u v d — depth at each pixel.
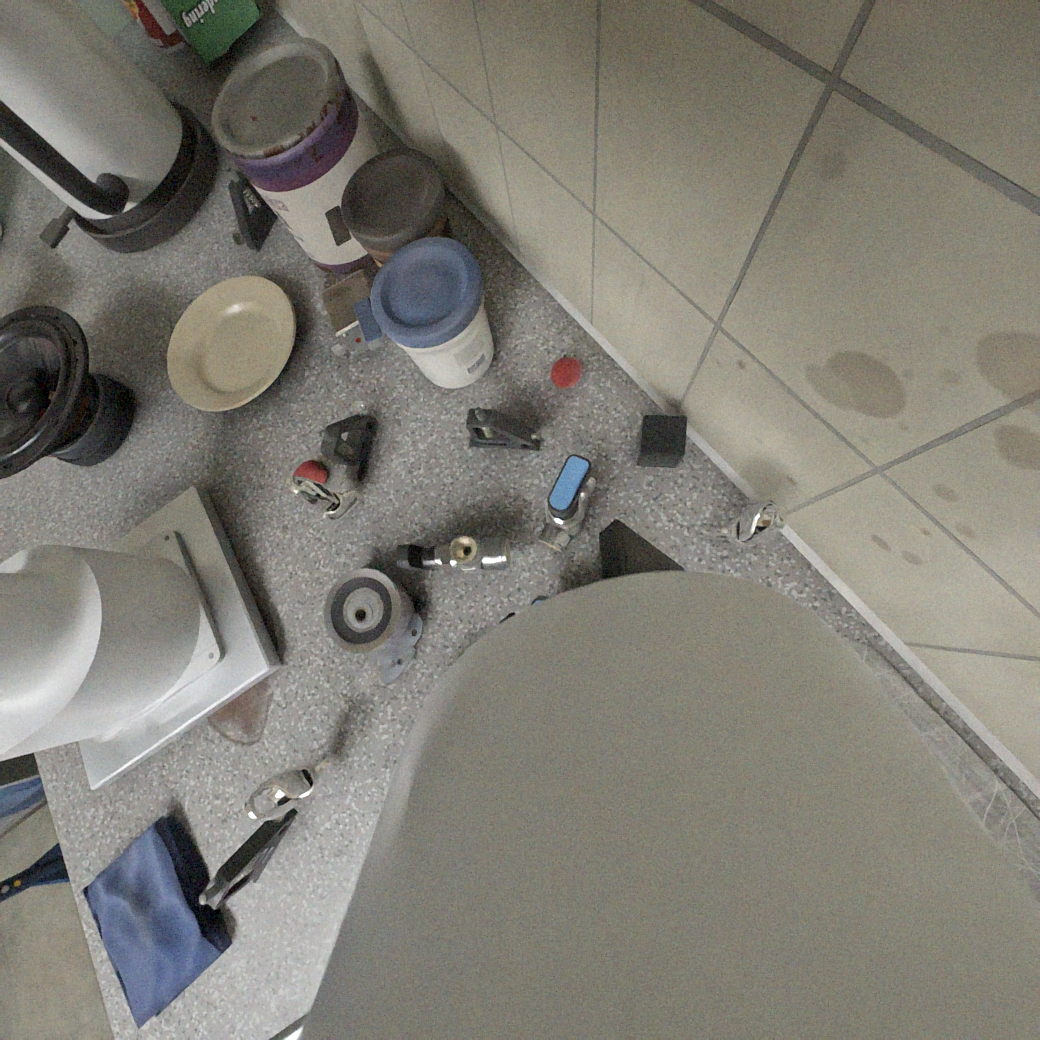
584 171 0.218
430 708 0.054
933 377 0.137
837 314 0.151
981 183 0.100
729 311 0.195
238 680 0.317
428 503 0.330
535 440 0.311
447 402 0.344
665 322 0.242
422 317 0.277
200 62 0.504
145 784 0.334
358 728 0.307
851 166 0.120
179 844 0.314
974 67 0.090
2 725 0.261
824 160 0.124
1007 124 0.091
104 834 0.333
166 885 0.300
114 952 0.300
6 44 0.320
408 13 0.264
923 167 0.107
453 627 0.307
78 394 0.339
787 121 0.126
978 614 0.184
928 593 0.202
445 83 0.280
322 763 0.288
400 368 0.360
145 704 0.317
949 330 0.125
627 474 0.303
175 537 0.349
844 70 0.108
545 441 0.320
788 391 0.195
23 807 1.283
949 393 0.136
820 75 0.112
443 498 0.329
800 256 0.149
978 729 0.233
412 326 0.274
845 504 0.211
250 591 0.346
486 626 0.302
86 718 0.281
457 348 0.294
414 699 0.303
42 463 0.428
